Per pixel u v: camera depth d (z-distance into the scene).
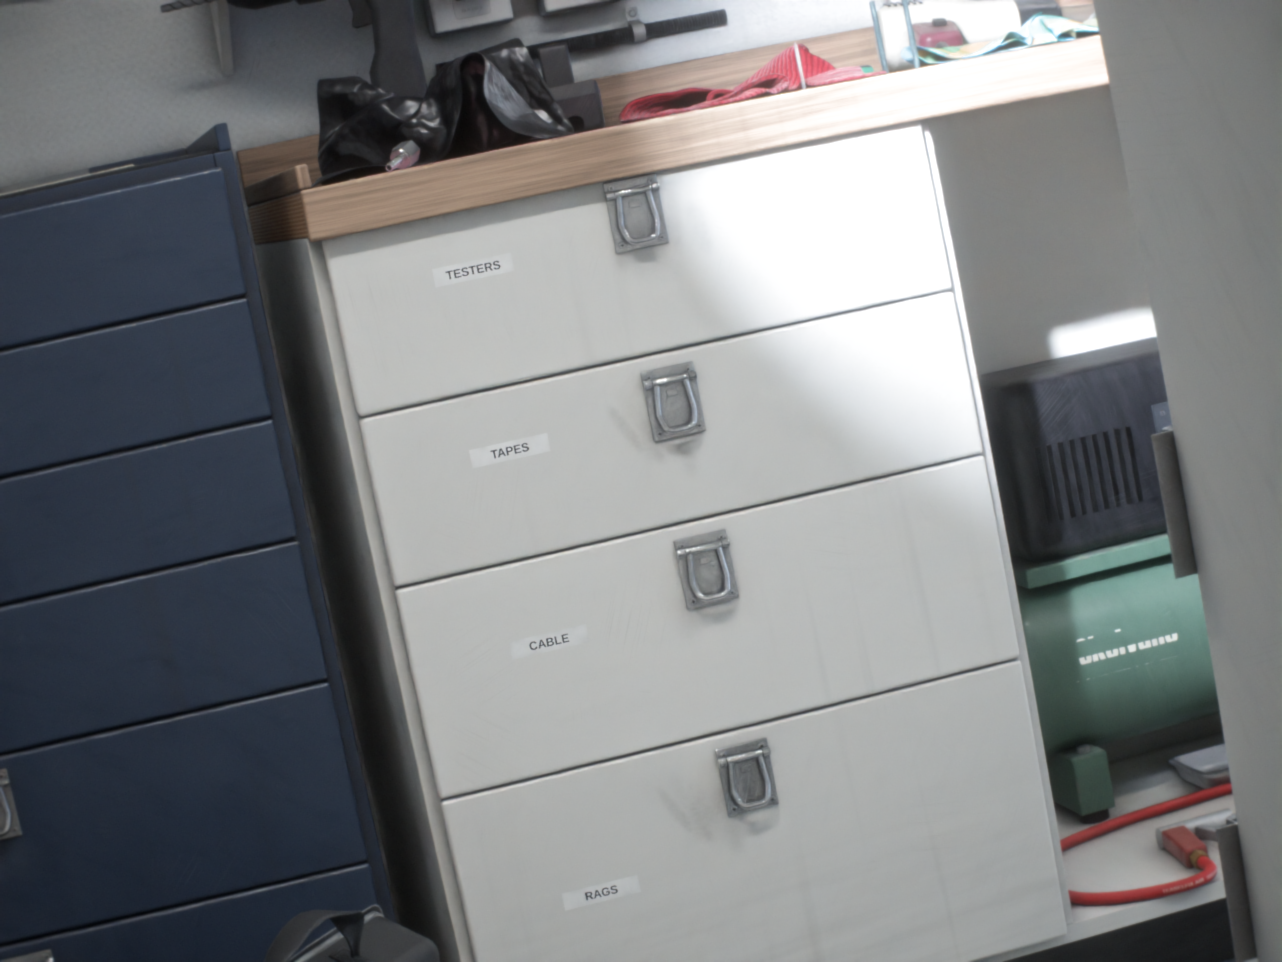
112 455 2.497
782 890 2.560
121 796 2.519
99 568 2.500
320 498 2.851
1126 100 1.117
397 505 2.459
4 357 2.468
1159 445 1.148
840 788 2.564
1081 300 3.178
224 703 2.549
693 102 2.822
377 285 2.441
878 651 2.562
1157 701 2.989
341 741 2.560
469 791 2.492
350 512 2.577
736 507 2.525
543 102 2.631
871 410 2.544
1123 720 2.993
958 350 2.558
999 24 3.021
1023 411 2.941
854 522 2.549
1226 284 1.062
